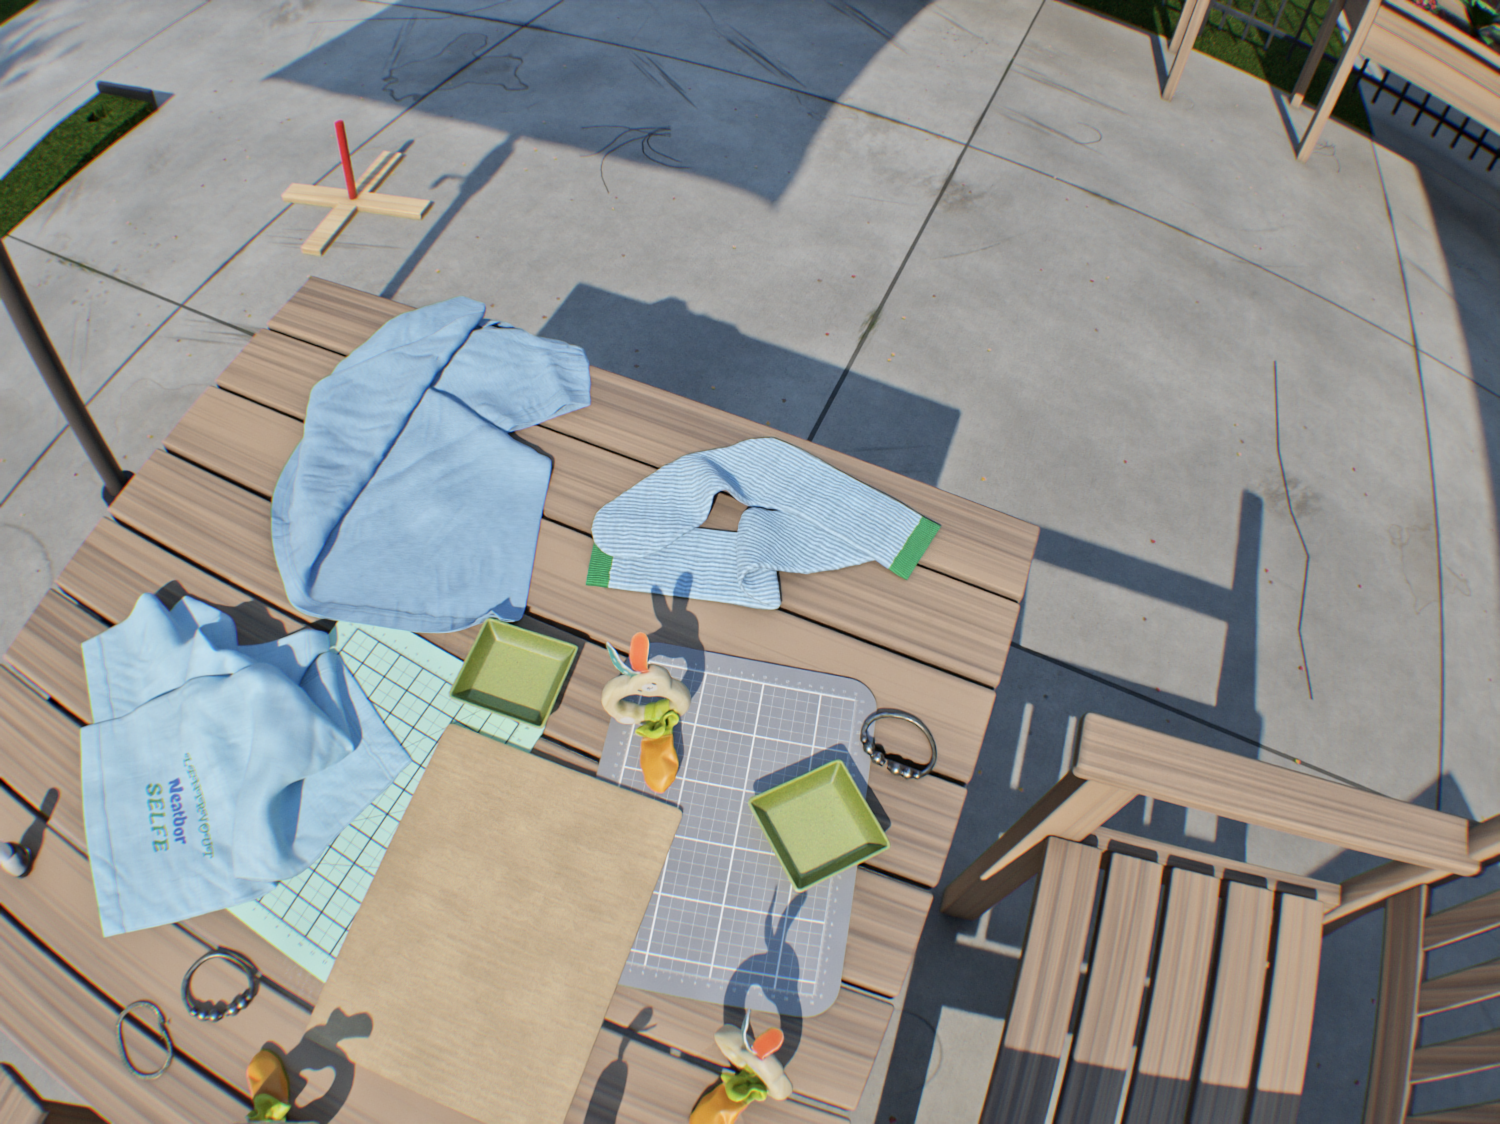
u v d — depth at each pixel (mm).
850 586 910
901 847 772
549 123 2540
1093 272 2387
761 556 888
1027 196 2552
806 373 2061
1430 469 2148
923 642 884
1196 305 2371
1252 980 987
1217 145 2935
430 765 763
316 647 791
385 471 930
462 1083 623
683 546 911
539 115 2563
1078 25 3363
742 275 2222
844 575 916
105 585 823
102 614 808
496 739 787
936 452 1972
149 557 847
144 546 853
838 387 2049
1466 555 1993
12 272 953
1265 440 2114
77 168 2338
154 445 1798
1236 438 2104
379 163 2358
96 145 2370
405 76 2670
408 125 2505
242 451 930
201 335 1985
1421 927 910
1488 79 2347
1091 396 2119
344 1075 615
